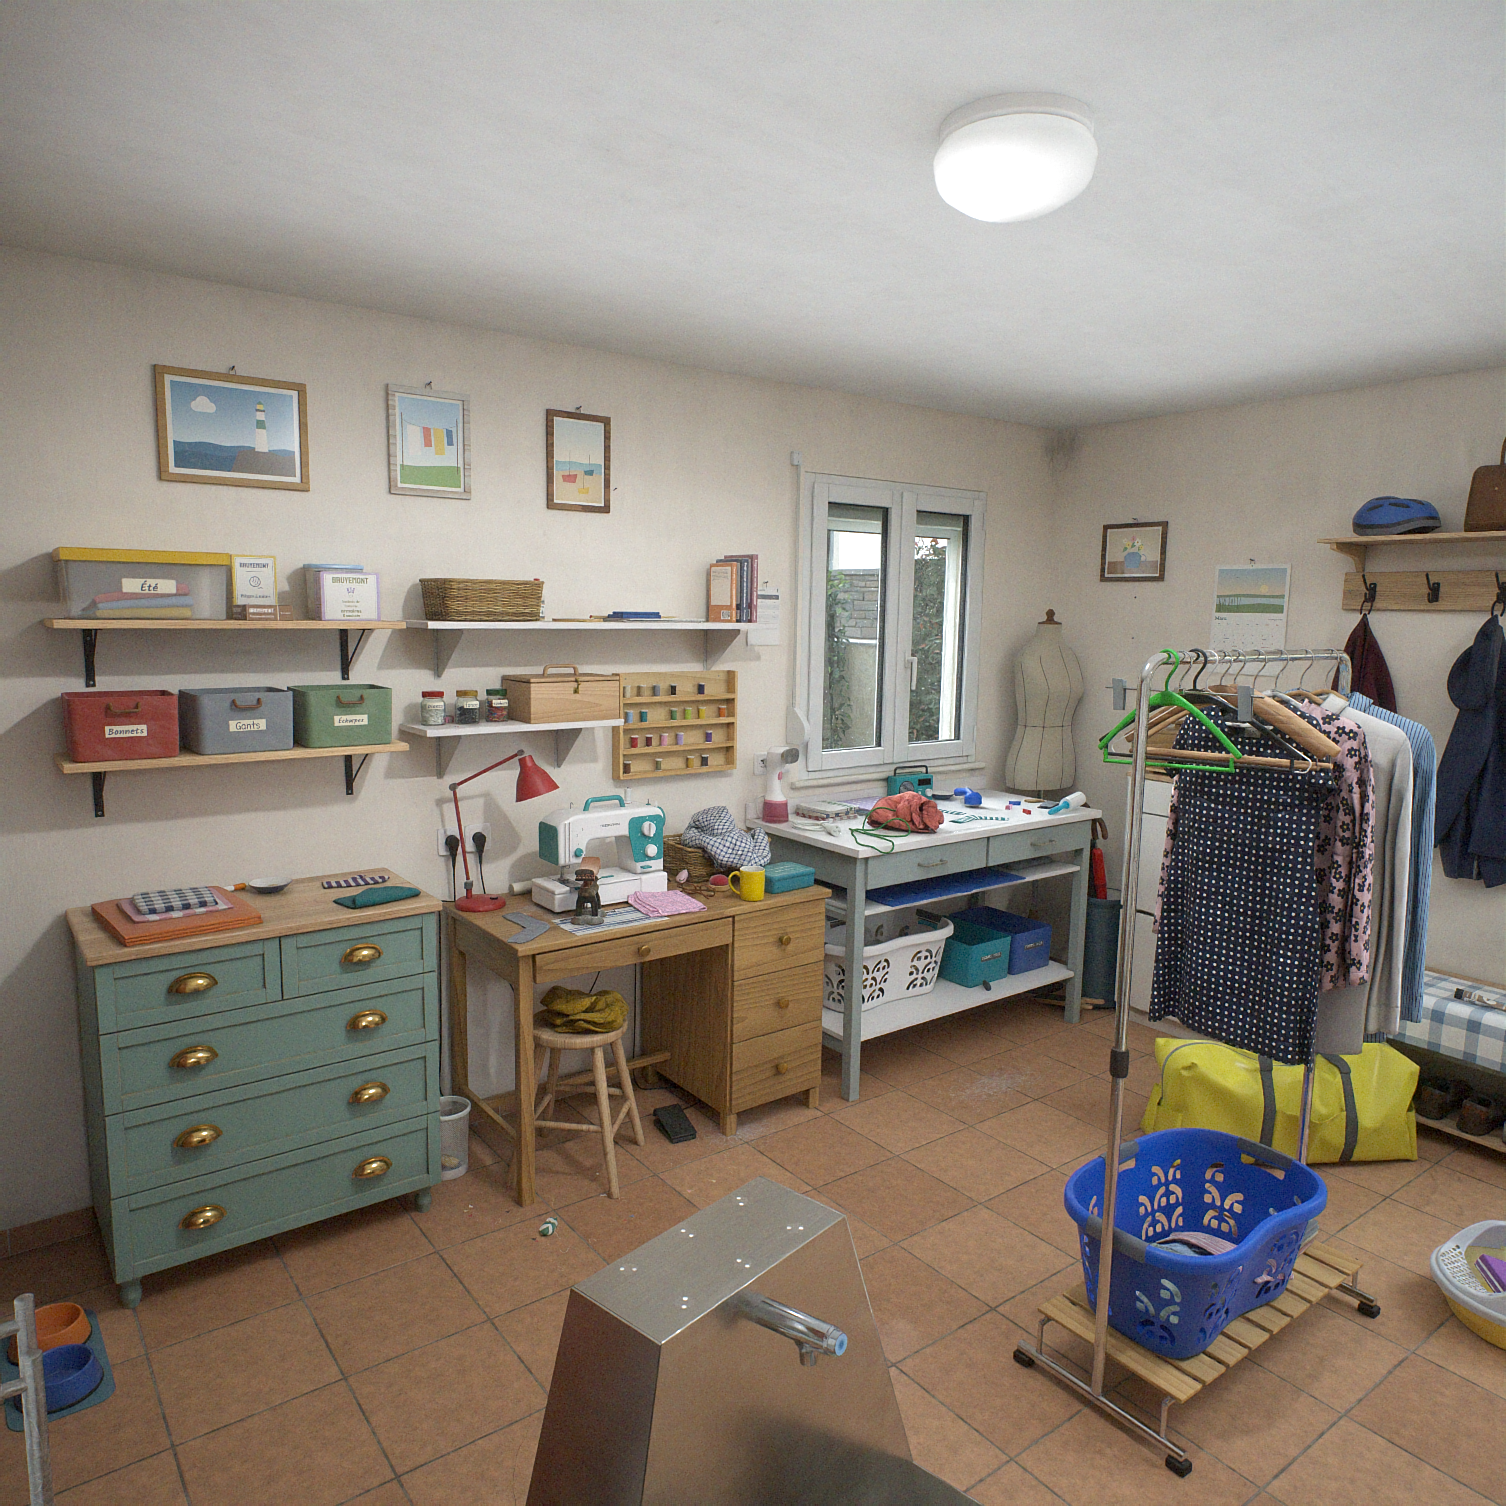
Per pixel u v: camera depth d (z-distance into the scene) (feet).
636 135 6.077
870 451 13.596
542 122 5.933
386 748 9.542
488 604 10.051
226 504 9.289
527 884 11.125
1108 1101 12.130
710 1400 4.217
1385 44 4.982
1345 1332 8.281
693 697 12.213
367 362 9.844
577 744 11.603
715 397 12.125
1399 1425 7.336
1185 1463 6.891
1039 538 15.744
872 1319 5.048
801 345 10.879
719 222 7.433
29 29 5.046
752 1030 11.120
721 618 12.046
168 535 9.054
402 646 10.346
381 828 10.434
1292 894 7.356
